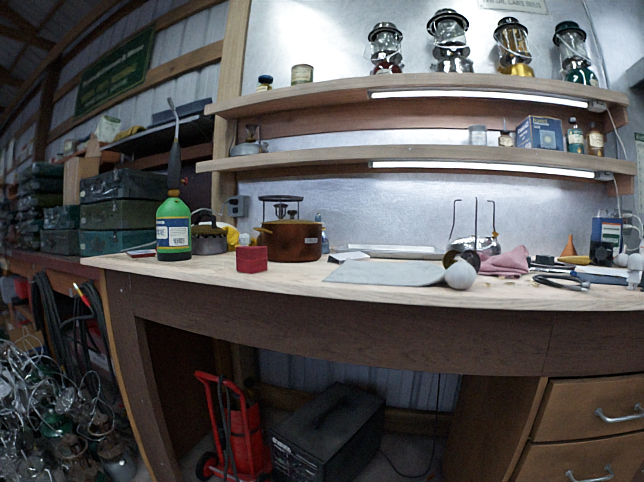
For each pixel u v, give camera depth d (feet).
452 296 1.242
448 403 3.987
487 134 3.045
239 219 4.238
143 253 2.372
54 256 3.645
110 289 2.284
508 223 3.086
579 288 1.146
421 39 3.125
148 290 2.086
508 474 1.329
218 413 4.207
